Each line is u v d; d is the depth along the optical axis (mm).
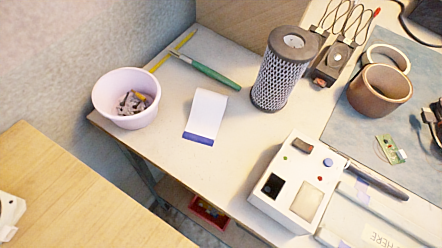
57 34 265
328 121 393
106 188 253
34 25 240
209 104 355
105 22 310
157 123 362
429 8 512
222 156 348
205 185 326
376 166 363
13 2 215
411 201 345
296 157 308
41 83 280
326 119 397
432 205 345
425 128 407
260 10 380
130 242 232
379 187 343
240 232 761
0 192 224
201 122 364
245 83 416
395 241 310
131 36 363
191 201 732
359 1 557
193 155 344
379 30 520
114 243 230
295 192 286
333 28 507
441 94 448
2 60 232
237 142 361
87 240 229
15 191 243
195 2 460
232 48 452
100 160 475
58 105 317
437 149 389
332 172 303
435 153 385
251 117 384
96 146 439
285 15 363
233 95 401
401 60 466
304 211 275
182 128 363
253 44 439
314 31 458
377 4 569
